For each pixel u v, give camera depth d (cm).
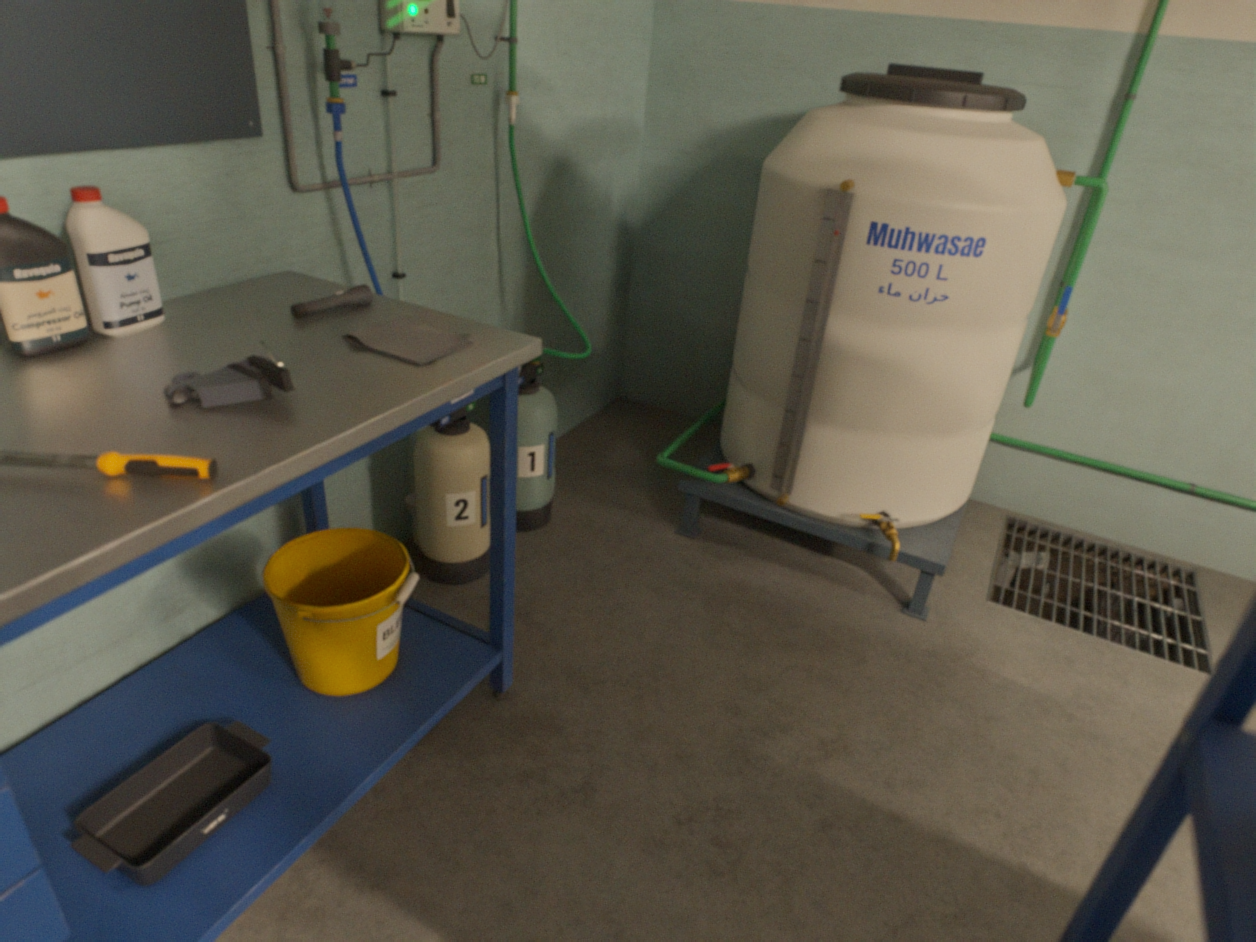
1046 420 272.8
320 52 167.2
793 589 237.5
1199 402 250.0
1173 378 250.7
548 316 278.0
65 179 131.8
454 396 131.5
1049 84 236.0
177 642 179.1
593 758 176.9
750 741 184.9
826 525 232.1
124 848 132.0
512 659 186.3
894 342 203.8
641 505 271.8
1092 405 264.4
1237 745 62.1
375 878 148.5
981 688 207.0
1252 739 62.8
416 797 164.4
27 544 84.0
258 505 106.6
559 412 305.5
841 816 169.0
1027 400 229.5
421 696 167.0
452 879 149.6
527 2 220.2
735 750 182.2
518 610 218.6
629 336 336.0
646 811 166.1
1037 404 272.2
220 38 145.6
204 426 109.7
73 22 124.5
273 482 102.7
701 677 201.9
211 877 129.3
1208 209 230.2
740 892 152.1
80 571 83.1
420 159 201.7
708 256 305.9
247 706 160.7
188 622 180.1
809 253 205.6
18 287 119.1
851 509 227.7
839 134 199.3
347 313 153.6
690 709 192.1
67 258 123.7
